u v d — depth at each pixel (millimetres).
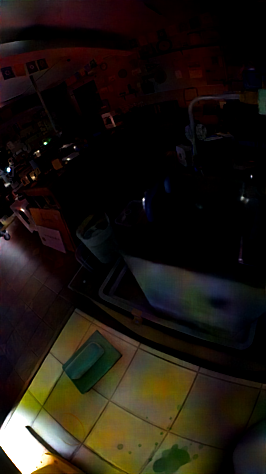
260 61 151
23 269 1848
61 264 1709
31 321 1318
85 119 4752
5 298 1605
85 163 1605
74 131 5244
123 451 136
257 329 257
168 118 3389
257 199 172
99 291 390
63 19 756
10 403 785
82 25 1033
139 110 3620
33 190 1410
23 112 3349
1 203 3397
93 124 4828
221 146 622
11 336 1246
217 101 2856
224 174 618
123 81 3298
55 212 1514
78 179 3231
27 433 148
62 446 143
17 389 878
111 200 2256
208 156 648
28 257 1977
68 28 995
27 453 115
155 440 144
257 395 148
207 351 363
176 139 3389
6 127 3194
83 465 117
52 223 1670
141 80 3137
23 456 108
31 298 1504
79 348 259
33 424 173
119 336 277
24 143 3847
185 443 131
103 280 443
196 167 668
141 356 244
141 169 2677
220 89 2588
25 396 216
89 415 187
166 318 332
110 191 2035
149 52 2291
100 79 3406
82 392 203
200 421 150
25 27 607
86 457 129
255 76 145
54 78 2985
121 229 557
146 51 2284
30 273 1759
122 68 2980
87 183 2420
